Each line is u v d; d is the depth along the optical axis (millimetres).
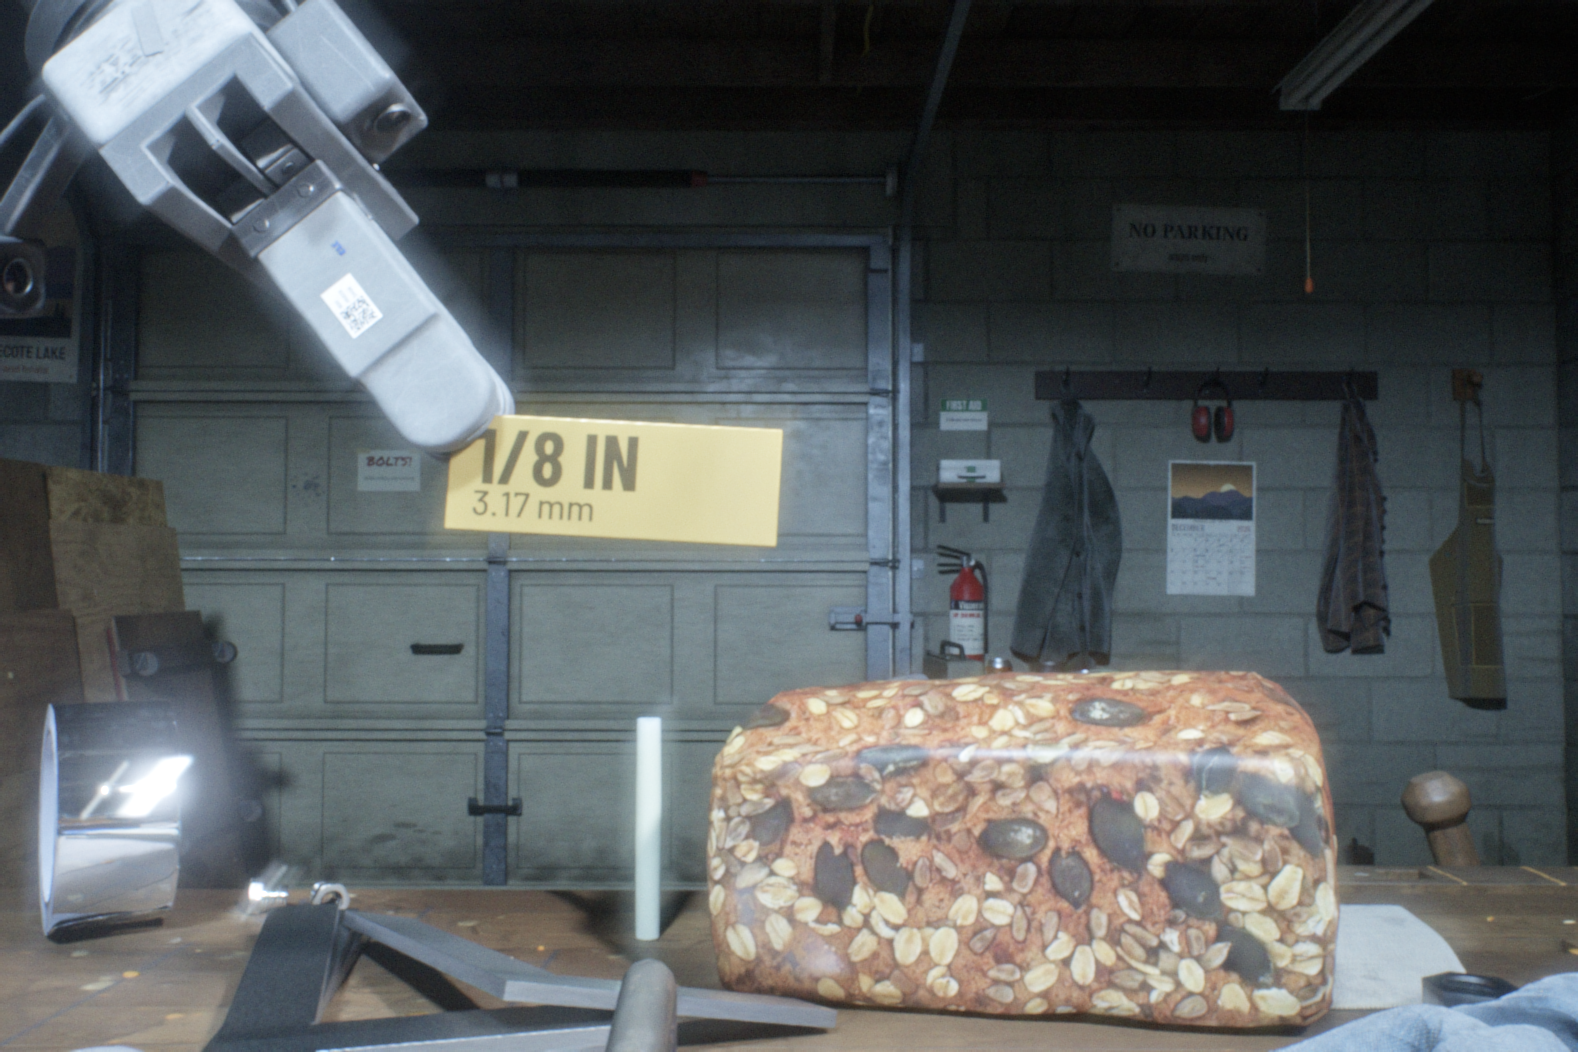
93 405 4408
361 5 3963
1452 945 628
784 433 4435
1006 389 4462
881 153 4498
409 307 365
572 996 452
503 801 4355
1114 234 4480
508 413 383
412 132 403
